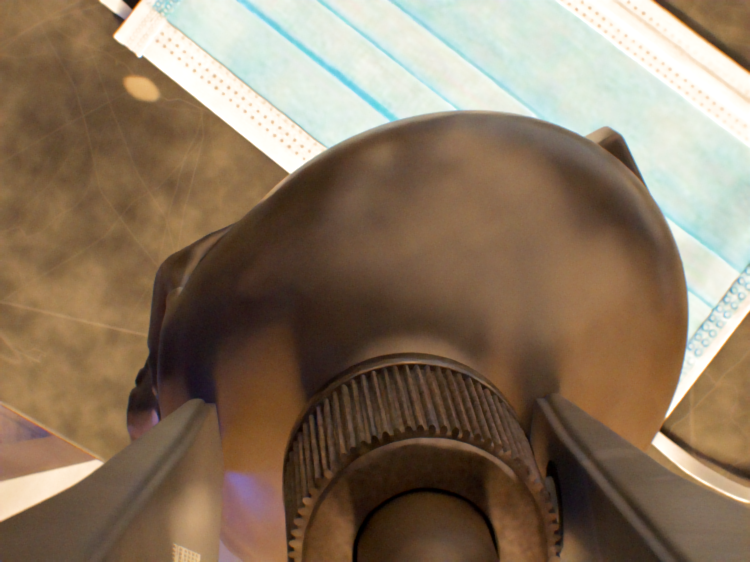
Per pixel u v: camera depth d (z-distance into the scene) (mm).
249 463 159
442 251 157
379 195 161
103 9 299
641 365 166
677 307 170
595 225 163
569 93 285
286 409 156
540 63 286
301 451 137
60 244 298
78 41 300
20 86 301
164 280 188
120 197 297
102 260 297
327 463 127
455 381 140
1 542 100
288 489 136
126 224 297
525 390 158
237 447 159
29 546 99
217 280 165
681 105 283
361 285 156
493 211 160
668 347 169
